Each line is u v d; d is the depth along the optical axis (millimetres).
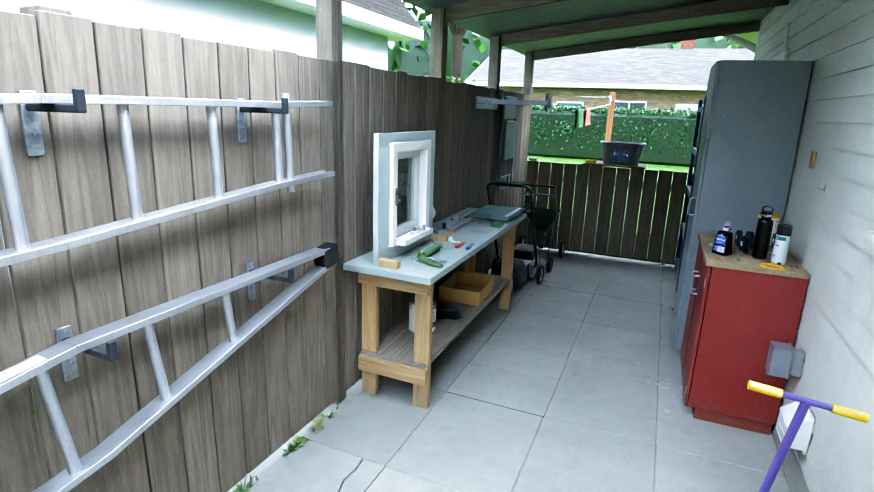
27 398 1325
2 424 1275
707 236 3119
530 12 3775
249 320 1962
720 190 3159
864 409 1675
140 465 1677
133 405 1627
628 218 5738
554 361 3391
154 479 1736
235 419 2072
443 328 3190
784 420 2186
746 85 2984
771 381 2576
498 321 4013
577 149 18765
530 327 3920
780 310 2493
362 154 2705
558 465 2377
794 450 2283
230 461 2074
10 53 1191
